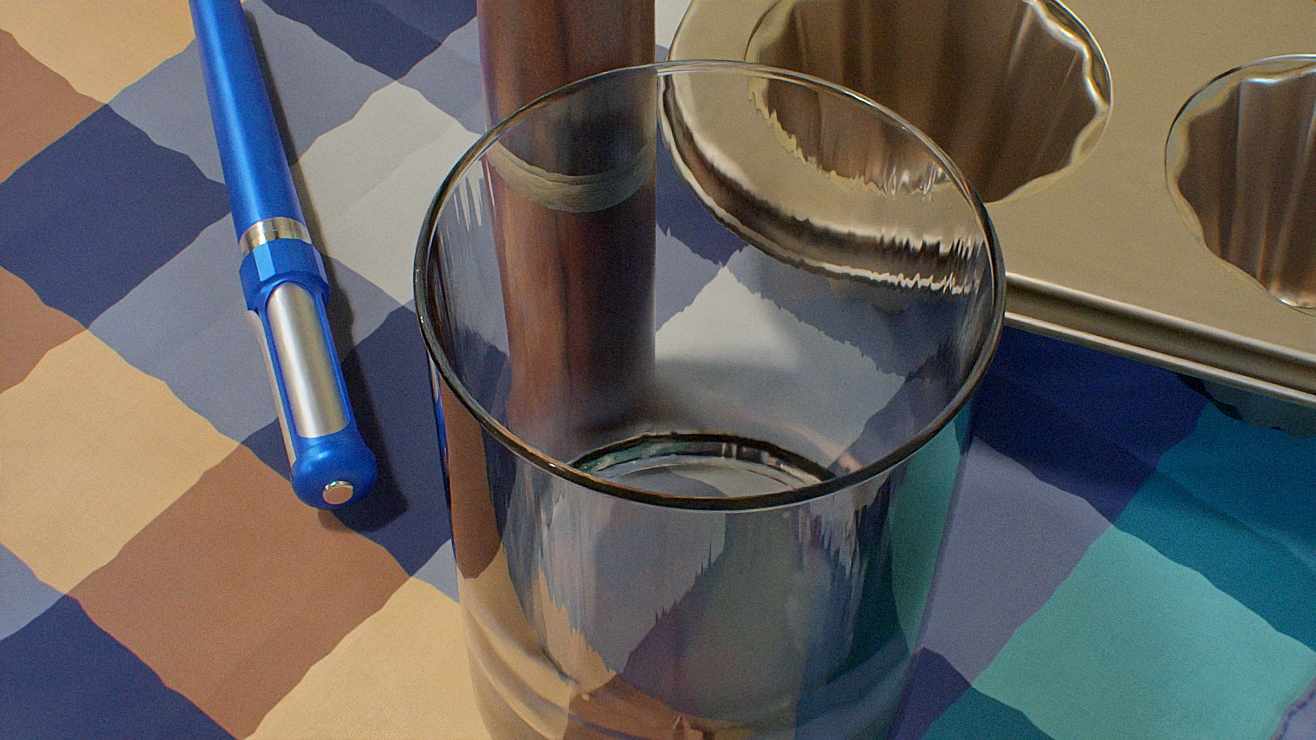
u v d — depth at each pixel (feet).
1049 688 1.182
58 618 1.194
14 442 1.275
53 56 1.484
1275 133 1.272
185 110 1.452
